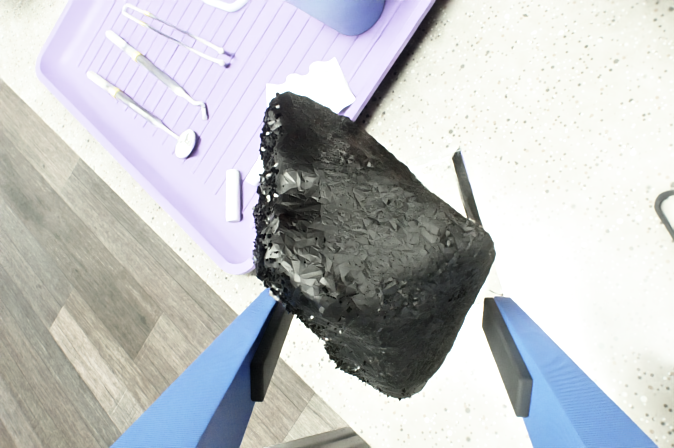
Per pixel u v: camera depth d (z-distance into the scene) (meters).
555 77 0.331
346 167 0.093
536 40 0.341
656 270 0.289
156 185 0.450
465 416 0.322
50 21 0.597
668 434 0.275
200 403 0.071
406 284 0.083
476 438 0.318
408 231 0.084
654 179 0.297
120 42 0.513
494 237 0.332
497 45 0.352
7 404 1.964
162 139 0.477
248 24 0.454
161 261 1.728
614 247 0.301
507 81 0.345
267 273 0.086
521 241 0.324
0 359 2.027
